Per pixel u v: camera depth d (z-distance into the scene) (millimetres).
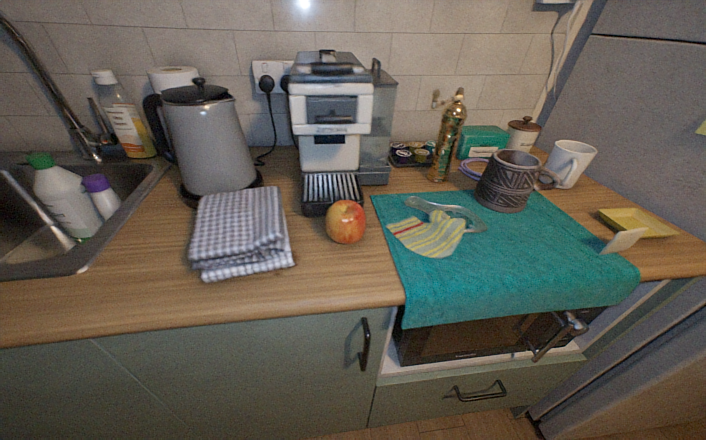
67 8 605
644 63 623
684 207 572
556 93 869
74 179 625
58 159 741
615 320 656
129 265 453
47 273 433
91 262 456
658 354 632
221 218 452
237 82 728
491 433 1011
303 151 591
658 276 472
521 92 844
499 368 718
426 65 761
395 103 816
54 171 599
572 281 449
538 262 471
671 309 603
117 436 651
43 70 627
